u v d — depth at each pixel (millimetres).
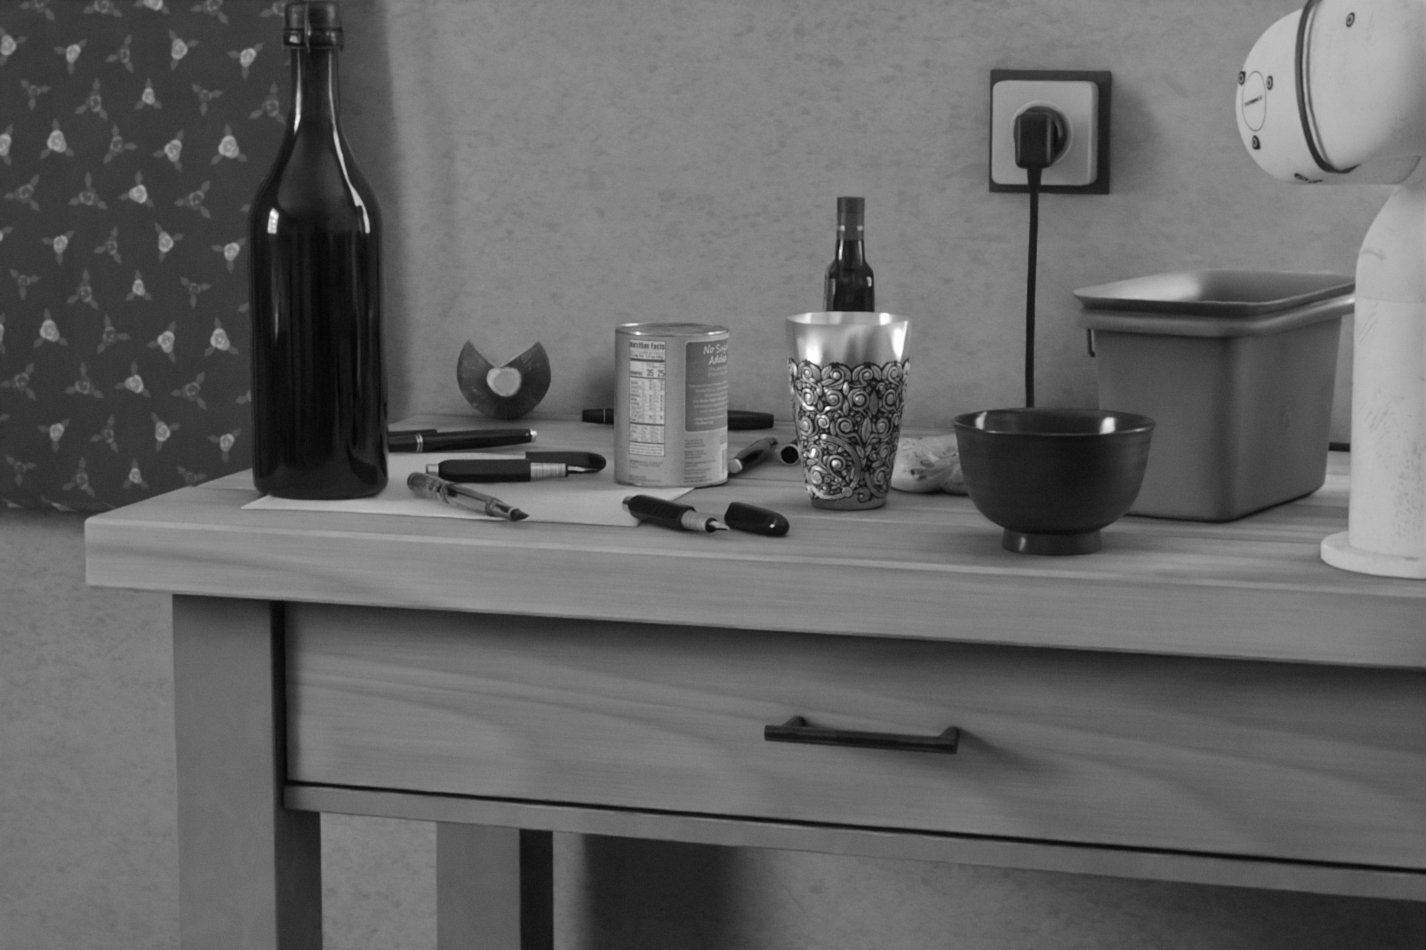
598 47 2682
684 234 2681
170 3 2714
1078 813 2076
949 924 2693
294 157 2242
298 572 2157
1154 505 2192
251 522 2181
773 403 2678
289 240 2230
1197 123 2549
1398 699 2008
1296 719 2028
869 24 2614
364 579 2144
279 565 2160
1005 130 2563
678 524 2144
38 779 2922
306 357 2240
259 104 2708
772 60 2641
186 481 2770
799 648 2116
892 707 2103
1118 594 1999
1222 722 2042
